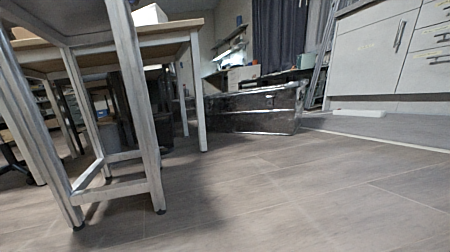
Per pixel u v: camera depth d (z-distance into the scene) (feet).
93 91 6.790
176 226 1.614
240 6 10.867
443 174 1.707
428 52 3.208
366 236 1.219
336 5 4.414
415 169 1.855
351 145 2.676
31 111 1.355
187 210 1.811
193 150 3.690
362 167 2.052
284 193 1.822
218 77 14.681
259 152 3.000
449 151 2.063
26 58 2.468
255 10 9.058
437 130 2.694
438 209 1.335
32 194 2.842
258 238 1.346
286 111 3.449
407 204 1.428
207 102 4.769
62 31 2.015
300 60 5.817
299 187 1.879
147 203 2.053
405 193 1.548
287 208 1.605
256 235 1.375
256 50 9.736
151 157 1.563
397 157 2.138
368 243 1.170
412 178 1.724
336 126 3.689
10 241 1.790
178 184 2.374
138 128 1.459
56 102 4.077
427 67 3.253
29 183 3.261
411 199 1.472
